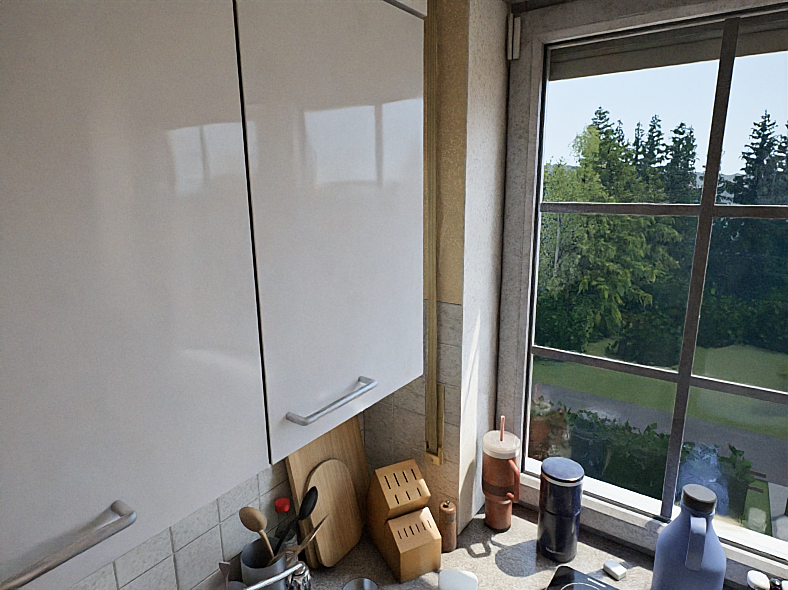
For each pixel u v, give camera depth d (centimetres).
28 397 42.2
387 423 133.3
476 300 117.4
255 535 110.3
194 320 54.5
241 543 107.2
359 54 71.1
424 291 118.3
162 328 51.5
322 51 65.1
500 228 123.8
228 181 55.8
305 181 65.5
